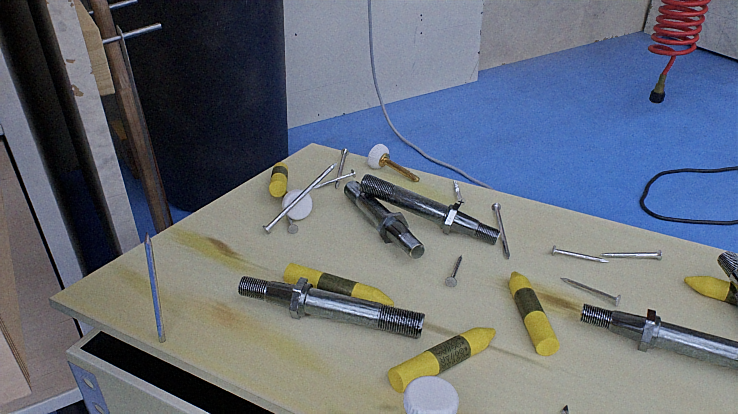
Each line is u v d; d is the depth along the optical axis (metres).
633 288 0.410
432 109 1.452
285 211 0.448
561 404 0.313
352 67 1.379
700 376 0.337
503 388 0.321
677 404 0.318
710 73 1.639
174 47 0.890
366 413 0.300
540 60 1.719
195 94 0.937
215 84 0.935
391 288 0.395
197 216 0.463
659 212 1.094
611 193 1.146
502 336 0.358
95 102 0.475
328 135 1.341
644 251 0.455
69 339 0.587
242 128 0.999
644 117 1.416
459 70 1.548
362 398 0.309
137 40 0.898
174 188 1.068
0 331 0.220
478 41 1.535
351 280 0.378
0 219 0.314
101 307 0.361
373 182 0.465
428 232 0.462
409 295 0.389
